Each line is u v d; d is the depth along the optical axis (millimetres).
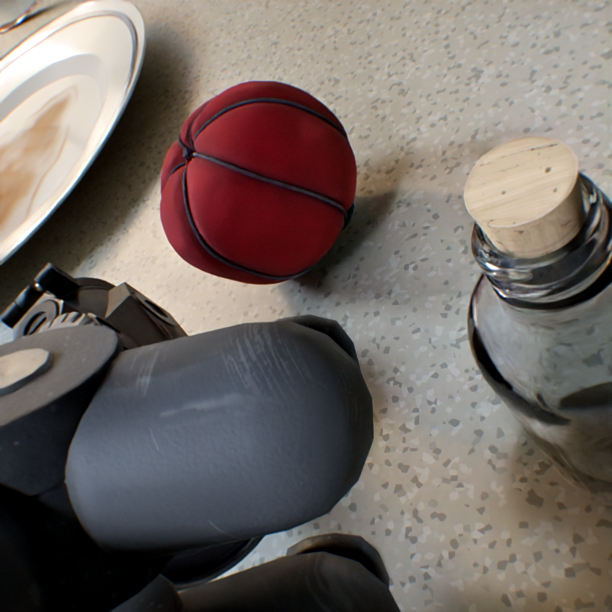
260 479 50
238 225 199
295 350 53
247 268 218
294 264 217
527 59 241
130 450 51
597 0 237
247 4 379
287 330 55
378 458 195
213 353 53
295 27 338
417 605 169
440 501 179
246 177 196
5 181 425
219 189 197
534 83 234
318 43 320
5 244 360
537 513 165
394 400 202
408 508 183
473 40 262
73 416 51
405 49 282
